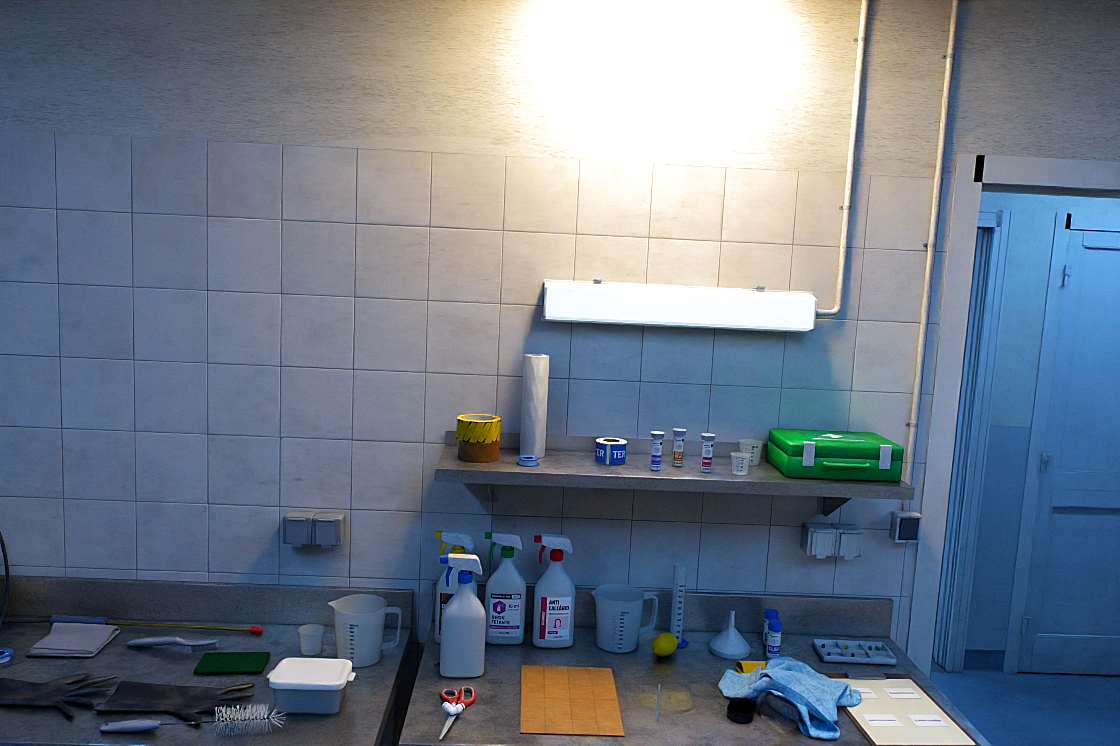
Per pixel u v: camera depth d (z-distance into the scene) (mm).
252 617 2293
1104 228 3969
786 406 2282
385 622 2305
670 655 2178
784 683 1984
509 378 2253
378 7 2128
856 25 2165
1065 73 2194
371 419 2256
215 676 2006
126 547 2281
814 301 2153
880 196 2220
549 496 2295
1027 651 4224
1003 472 4107
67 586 2269
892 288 2251
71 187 2162
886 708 1957
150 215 2176
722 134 2189
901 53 2176
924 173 2215
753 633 2333
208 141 2158
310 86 2147
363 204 2187
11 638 2146
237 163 2166
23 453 2243
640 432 2280
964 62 2183
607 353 2252
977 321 4072
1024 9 2171
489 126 2171
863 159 2207
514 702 1913
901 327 2264
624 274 2227
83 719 1802
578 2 2140
